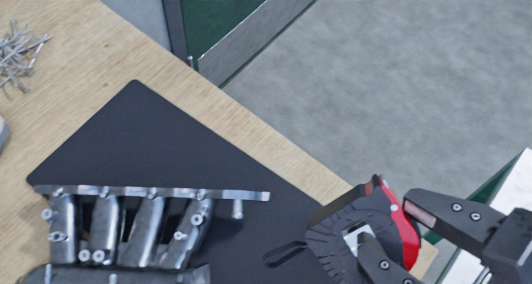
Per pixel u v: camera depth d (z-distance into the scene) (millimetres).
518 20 1931
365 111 1679
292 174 581
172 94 631
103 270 453
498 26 1909
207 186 564
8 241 525
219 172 574
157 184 562
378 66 1780
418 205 379
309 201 561
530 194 597
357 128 1642
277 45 1807
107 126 597
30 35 668
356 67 1773
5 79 624
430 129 1655
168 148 586
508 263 261
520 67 1810
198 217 472
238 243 532
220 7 1355
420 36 1863
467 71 1789
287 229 543
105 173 566
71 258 475
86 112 611
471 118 1685
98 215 494
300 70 1754
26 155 577
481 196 727
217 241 532
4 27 673
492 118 1690
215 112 620
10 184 558
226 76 1667
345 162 1576
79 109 612
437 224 377
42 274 451
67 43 664
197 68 1464
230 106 626
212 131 601
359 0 1944
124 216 509
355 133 1632
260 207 554
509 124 1680
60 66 644
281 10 1704
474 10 1947
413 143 1624
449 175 1570
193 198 492
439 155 1605
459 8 1948
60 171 565
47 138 590
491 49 1848
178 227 484
